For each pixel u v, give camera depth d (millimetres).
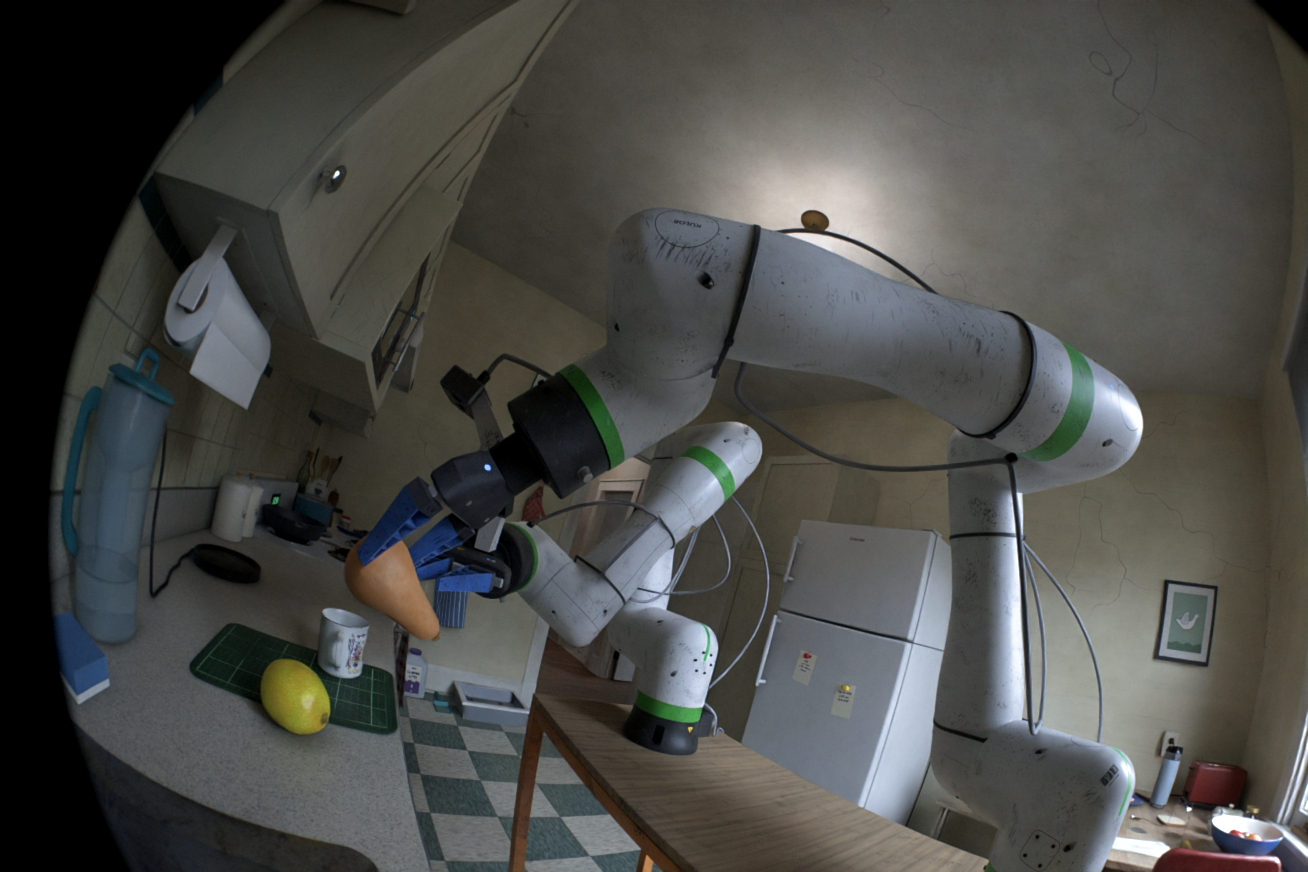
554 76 954
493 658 2648
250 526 628
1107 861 724
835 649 1925
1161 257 1068
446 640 2398
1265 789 747
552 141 1316
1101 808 302
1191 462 1620
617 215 1820
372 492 1983
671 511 766
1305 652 742
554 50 822
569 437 331
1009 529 518
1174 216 861
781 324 279
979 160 1095
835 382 3057
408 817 252
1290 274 632
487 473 307
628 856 1536
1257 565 1270
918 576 1773
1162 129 578
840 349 300
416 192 512
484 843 1214
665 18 735
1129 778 309
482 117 533
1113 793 303
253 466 726
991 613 513
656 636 831
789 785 774
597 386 338
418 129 329
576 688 3740
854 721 1759
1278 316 855
